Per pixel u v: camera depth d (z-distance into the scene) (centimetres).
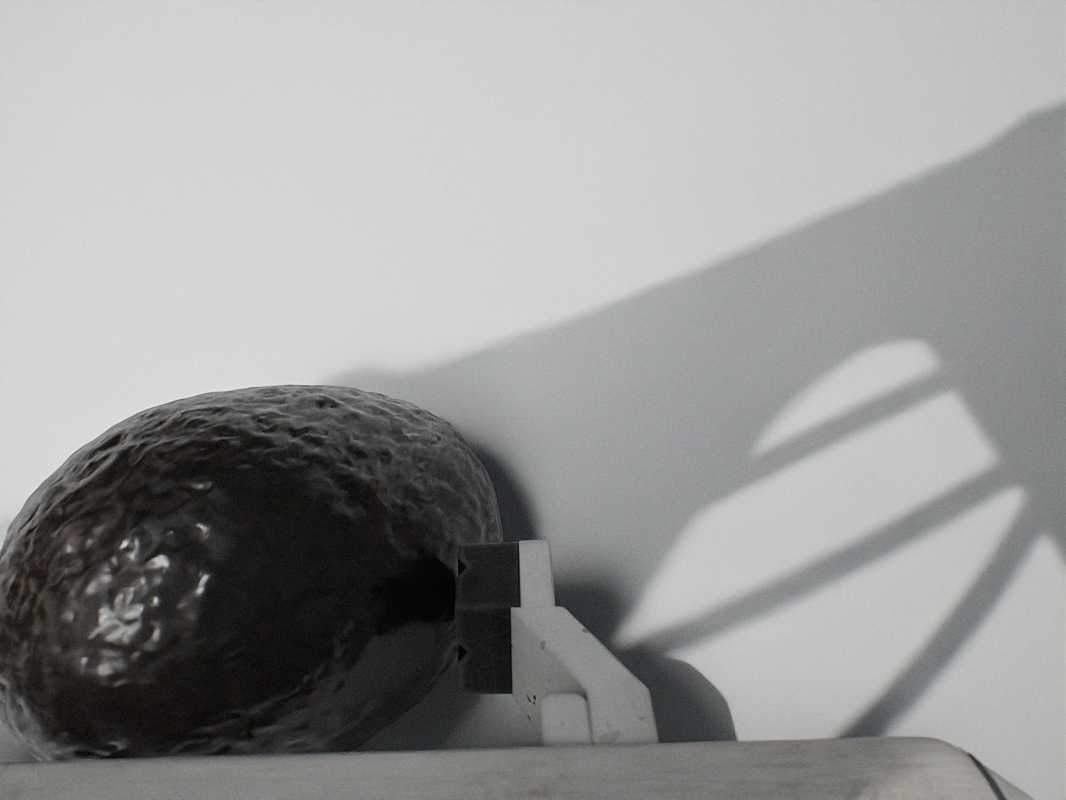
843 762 9.2
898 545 18.2
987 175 19.9
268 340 21.3
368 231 21.7
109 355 21.8
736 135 21.0
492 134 21.9
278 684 12.2
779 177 20.5
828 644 17.9
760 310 19.8
